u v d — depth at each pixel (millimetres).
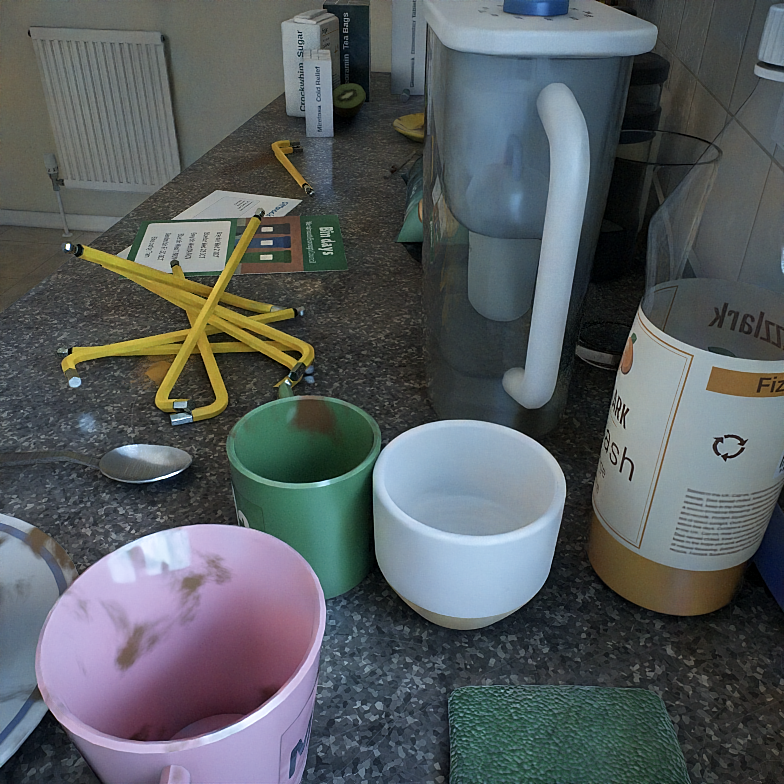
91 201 3142
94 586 260
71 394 530
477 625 350
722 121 691
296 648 278
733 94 665
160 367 560
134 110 2826
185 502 437
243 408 519
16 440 485
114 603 269
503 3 430
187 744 206
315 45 1138
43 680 222
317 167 983
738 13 673
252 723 213
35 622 350
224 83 2799
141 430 496
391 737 317
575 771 296
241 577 285
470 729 311
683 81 864
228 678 309
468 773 295
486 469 391
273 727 223
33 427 497
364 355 581
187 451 478
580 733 310
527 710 318
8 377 547
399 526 322
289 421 394
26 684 320
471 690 327
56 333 603
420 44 1310
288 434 398
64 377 548
